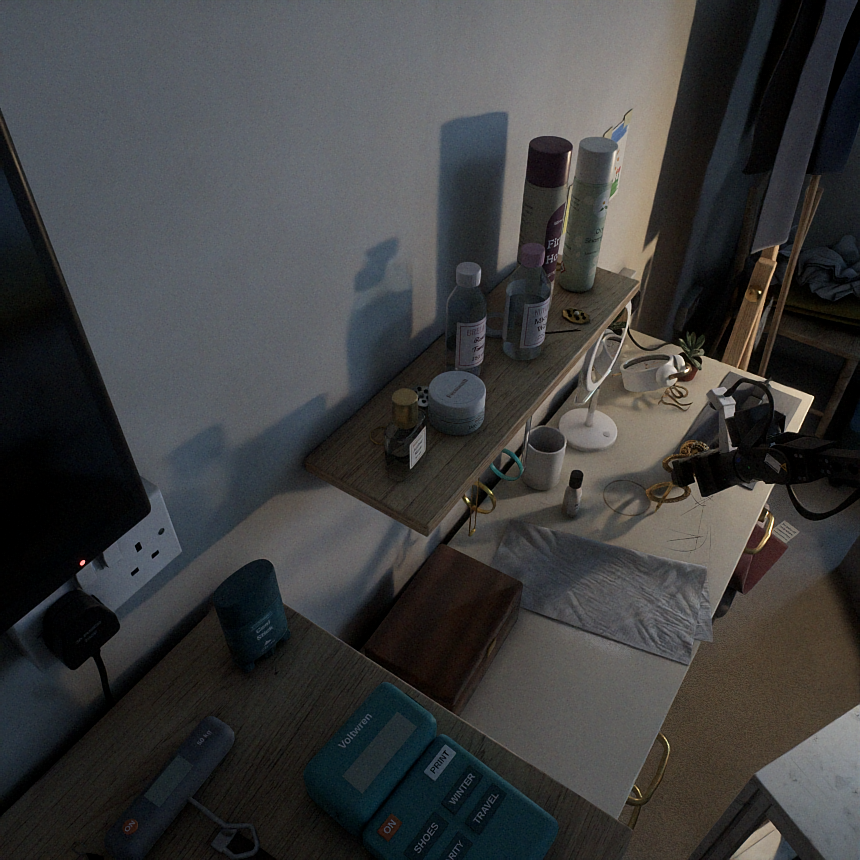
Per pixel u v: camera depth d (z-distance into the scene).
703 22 1.416
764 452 1.120
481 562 1.177
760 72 1.991
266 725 0.690
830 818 0.995
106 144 0.485
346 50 0.637
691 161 1.753
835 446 2.457
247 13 0.536
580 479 1.308
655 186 1.584
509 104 0.912
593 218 0.996
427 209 0.851
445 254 0.929
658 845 1.666
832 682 1.949
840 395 2.335
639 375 1.555
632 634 1.195
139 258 0.543
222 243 0.606
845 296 2.297
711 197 2.097
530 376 0.945
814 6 1.365
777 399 1.604
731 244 2.700
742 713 1.888
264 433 0.760
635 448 1.500
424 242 0.874
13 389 0.357
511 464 1.514
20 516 0.390
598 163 0.944
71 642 0.564
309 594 0.989
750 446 1.145
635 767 1.046
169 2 0.481
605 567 1.287
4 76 0.415
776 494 2.419
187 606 0.767
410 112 0.749
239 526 0.789
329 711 0.700
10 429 0.364
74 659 0.575
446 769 0.631
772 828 1.563
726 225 2.465
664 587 1.259
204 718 0.695
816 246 2.432
